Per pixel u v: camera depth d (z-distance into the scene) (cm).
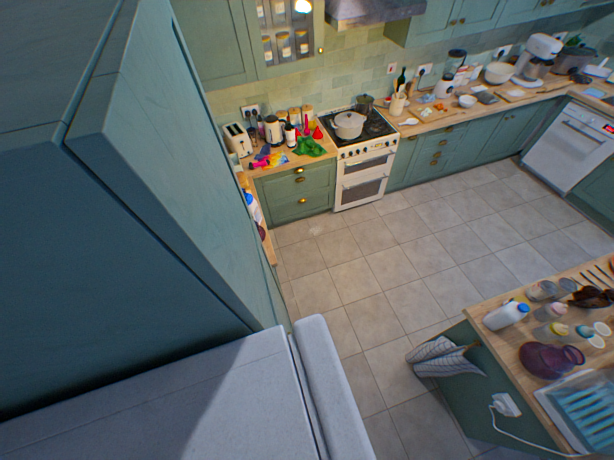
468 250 244.1
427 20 174.1
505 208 270.0
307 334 35.9
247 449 28.7
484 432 143.7
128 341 28.9
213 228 27.1
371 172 240.8
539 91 229.1
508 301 120.0
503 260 235.5
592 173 237.8
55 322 21.3
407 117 225.7
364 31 195.7
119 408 31.9
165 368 34.3
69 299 19.5
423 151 243.6
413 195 290.1
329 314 217.9
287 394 31.5
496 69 250.1
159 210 15.6
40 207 12.9
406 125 218.8
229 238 39.7
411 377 186.7
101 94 13.4
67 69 15.3
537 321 119.9
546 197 274.6
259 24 146.4
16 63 16.6
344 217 278.6
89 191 13.0
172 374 33.8
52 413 32.1
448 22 178.9
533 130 277.1
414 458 161.0
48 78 14.7
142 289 21.5
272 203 234.2
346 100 237.5
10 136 11.1
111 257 17.3
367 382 186.8
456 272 231.9
